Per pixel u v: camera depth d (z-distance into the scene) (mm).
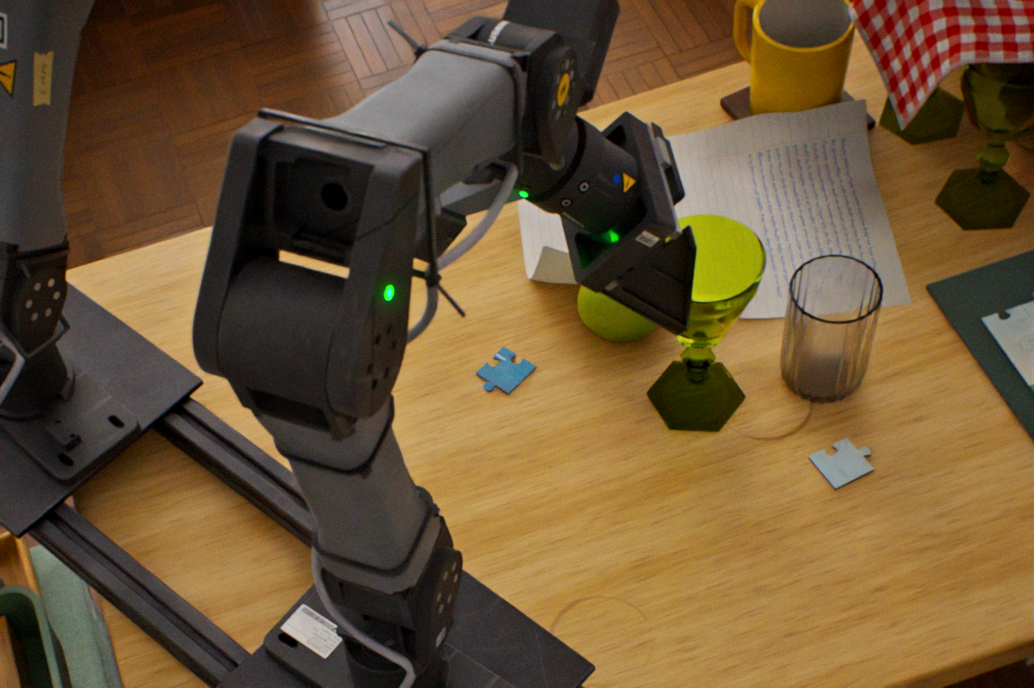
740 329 1306
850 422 1247
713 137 1417
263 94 2610
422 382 1306
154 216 2482
